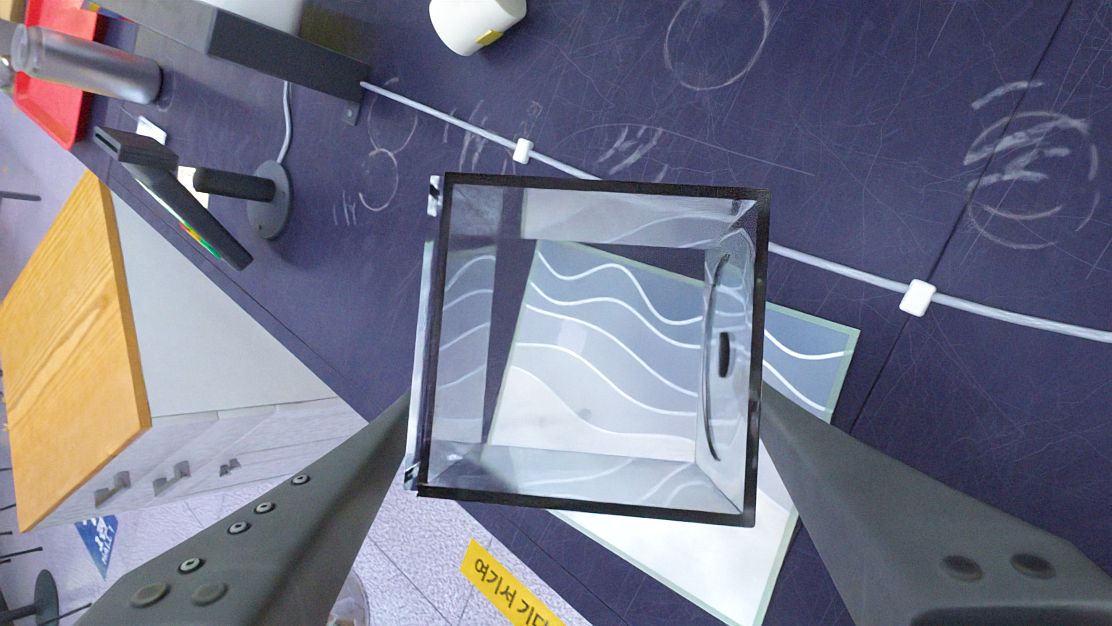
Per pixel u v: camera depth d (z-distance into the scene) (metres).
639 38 0.464
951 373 0.345
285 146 0.728
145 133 0.948
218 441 1.482
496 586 1.708
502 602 1.694
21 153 4.248
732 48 0.423
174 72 0.911
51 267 1.536
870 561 0.091
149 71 0.913
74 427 1.416
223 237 0.681
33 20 1.261
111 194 1.386
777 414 0.138
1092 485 0.309
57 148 3.836
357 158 0.656
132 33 1.002
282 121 0.741
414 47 0.609
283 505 0.115
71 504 1.534
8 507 3.995
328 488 0.120
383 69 0.635
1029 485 0.324
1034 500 0.322
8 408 1.704
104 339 1.330
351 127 0.664
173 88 0.911
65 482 1.439
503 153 0.539
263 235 0.748
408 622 1.908
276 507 0.114
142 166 0.632
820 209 0.387
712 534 0.419
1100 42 0.312
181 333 1.356
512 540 0.522
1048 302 0.321
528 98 0.524
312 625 0.102
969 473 0.339
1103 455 0.307
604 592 0.469
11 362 1.700
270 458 1.823
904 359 0.358
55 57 0.827
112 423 1.293
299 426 1.608
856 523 0.097
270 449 1.733
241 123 0.796
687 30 0.442
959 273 0.344
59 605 3.613
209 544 0.104
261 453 1.728
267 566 0.097
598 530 0.470
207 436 1.415
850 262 0.376
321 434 1.771
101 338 1.340
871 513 0.098
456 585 1.796
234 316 1.464
